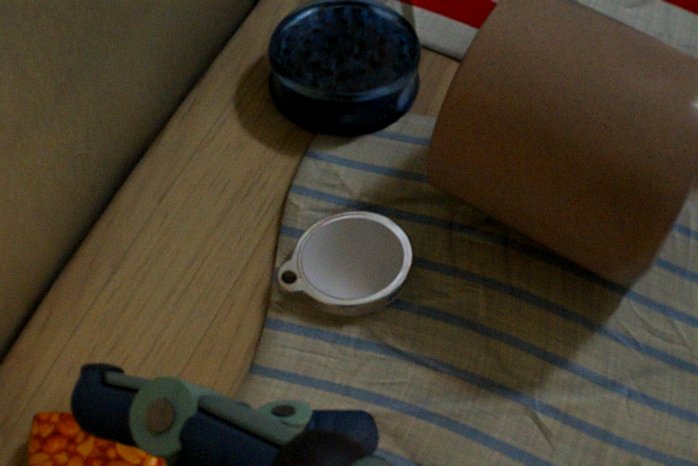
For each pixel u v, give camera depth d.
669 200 0.259
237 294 0.316
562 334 0.310
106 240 0.327
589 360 0.305
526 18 0.277
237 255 0.325
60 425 0.273
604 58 0.268
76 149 0.308
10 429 0.286
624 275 0.283
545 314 0.314
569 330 0.311
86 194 0.326
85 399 0.160
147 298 0.314
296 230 0.327
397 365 0.302
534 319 0.313
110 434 0.159
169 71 0.351
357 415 0.187
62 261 0.326
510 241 0.329
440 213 0.335
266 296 0.316
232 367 0.301
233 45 0.379
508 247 0.328
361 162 0.345
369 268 0.312
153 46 0.331
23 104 0.267
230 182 0.341
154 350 0.304
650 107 0.260
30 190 0.288
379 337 0.307
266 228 0.331
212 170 0.344
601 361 0.304
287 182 0.342
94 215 0.338
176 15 0.338
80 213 0.327
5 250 0.286
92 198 0.331
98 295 0.314
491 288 0.319
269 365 0.300
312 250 0.315
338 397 0.295
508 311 0.314
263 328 0.309
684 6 0.400
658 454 0.287
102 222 0.331
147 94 0.342
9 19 0.243
